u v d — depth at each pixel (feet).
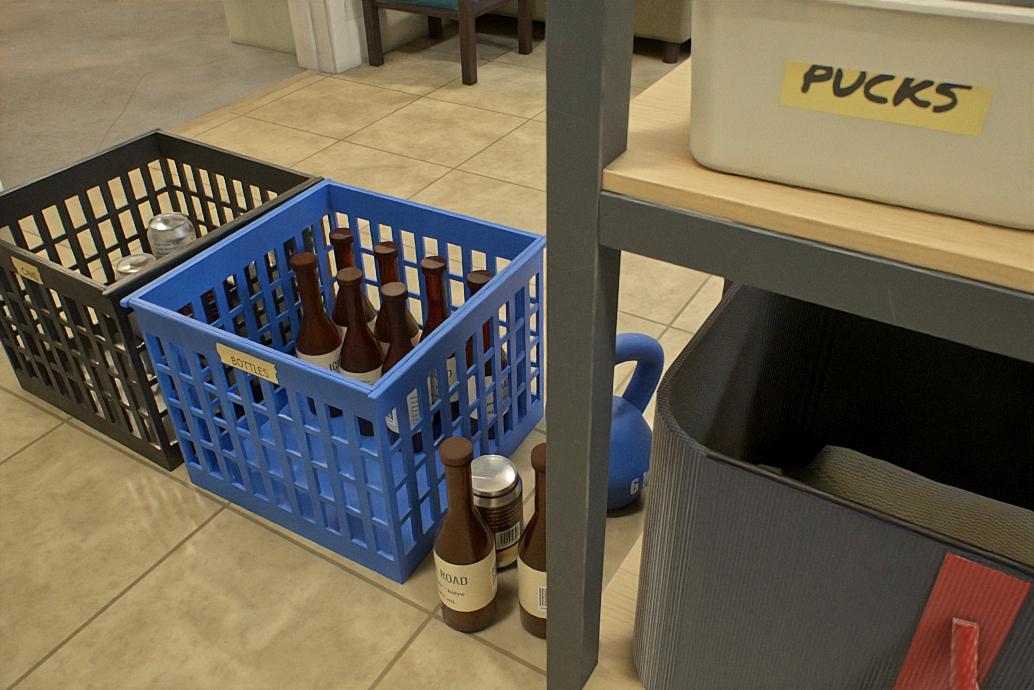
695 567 2.066
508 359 3.383
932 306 1.365
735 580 2.012
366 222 5.326
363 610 3.032
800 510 1.800
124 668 2.866
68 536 3.333
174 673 2.848
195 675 2.840
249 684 2.810
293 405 2.856
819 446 3.126
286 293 3.702
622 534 3.285
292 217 3.601
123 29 8.711
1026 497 2.800
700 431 2.499
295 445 3.701
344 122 6.627
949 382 2.736
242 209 4.177
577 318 1.771
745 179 1.524
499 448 3.523
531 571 2.734
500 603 3.044
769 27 1.351
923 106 1.306
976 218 1.374
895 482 2.557
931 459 2.912
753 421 3.067
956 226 1.374
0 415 3.921
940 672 1.822
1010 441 2.730
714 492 1.903
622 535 3.281
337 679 2.818
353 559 3.200
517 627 2.963
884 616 1.828
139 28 8.727
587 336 1.782
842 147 1.406
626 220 1.585
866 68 1.318
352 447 2.810
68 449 3.729
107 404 3.634
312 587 3.116
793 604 1.952
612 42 1.448
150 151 4.243
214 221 5.377
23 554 3.266
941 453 2.880
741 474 1.834
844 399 2.970
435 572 3.159
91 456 3.691
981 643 1.726
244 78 7.470
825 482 2.592
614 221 1.600
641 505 3.402
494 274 3.525
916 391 2.812
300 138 6.395
